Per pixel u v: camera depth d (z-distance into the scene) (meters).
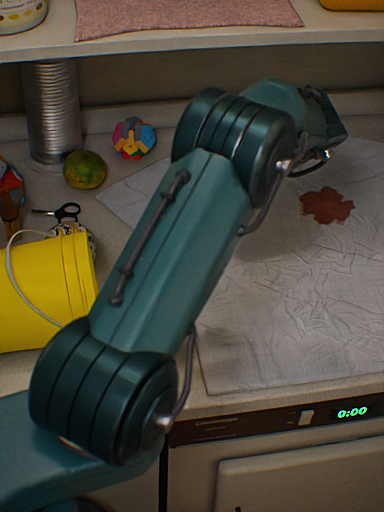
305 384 1.206
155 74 1.578
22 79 1.432
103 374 0.601
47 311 1.127
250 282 1.346
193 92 1.625
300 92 0.770
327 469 1.397
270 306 1.310
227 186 0.654
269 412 1.280
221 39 1.020
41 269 1.133
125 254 0.659
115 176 1.537
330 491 1.464
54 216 1.451
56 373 0.608
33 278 1.128
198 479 1.410
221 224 0.652
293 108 0.728
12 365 1.211
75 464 0.630
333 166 1.577
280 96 0.722
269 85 0.737
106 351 0.614
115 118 1.612
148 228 0.641
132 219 1.444
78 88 1.569
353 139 1.646
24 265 1.138
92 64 1.536
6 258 1.131
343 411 1.320
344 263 1.386
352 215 1.476
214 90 0.690
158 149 1.601
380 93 1.682
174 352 0.644
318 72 1.641
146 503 1.443
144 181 1.522
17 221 1.377
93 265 1.285
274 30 1.029
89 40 0.994
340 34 1.044
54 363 0.611
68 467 0.627
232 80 1.620
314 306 1.313
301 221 1.459
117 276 0.647
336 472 1.412
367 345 1.258
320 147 0.873
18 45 0.982
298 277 1.358
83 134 1.626
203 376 1.209
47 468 0.626
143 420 0.604
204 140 0.666
